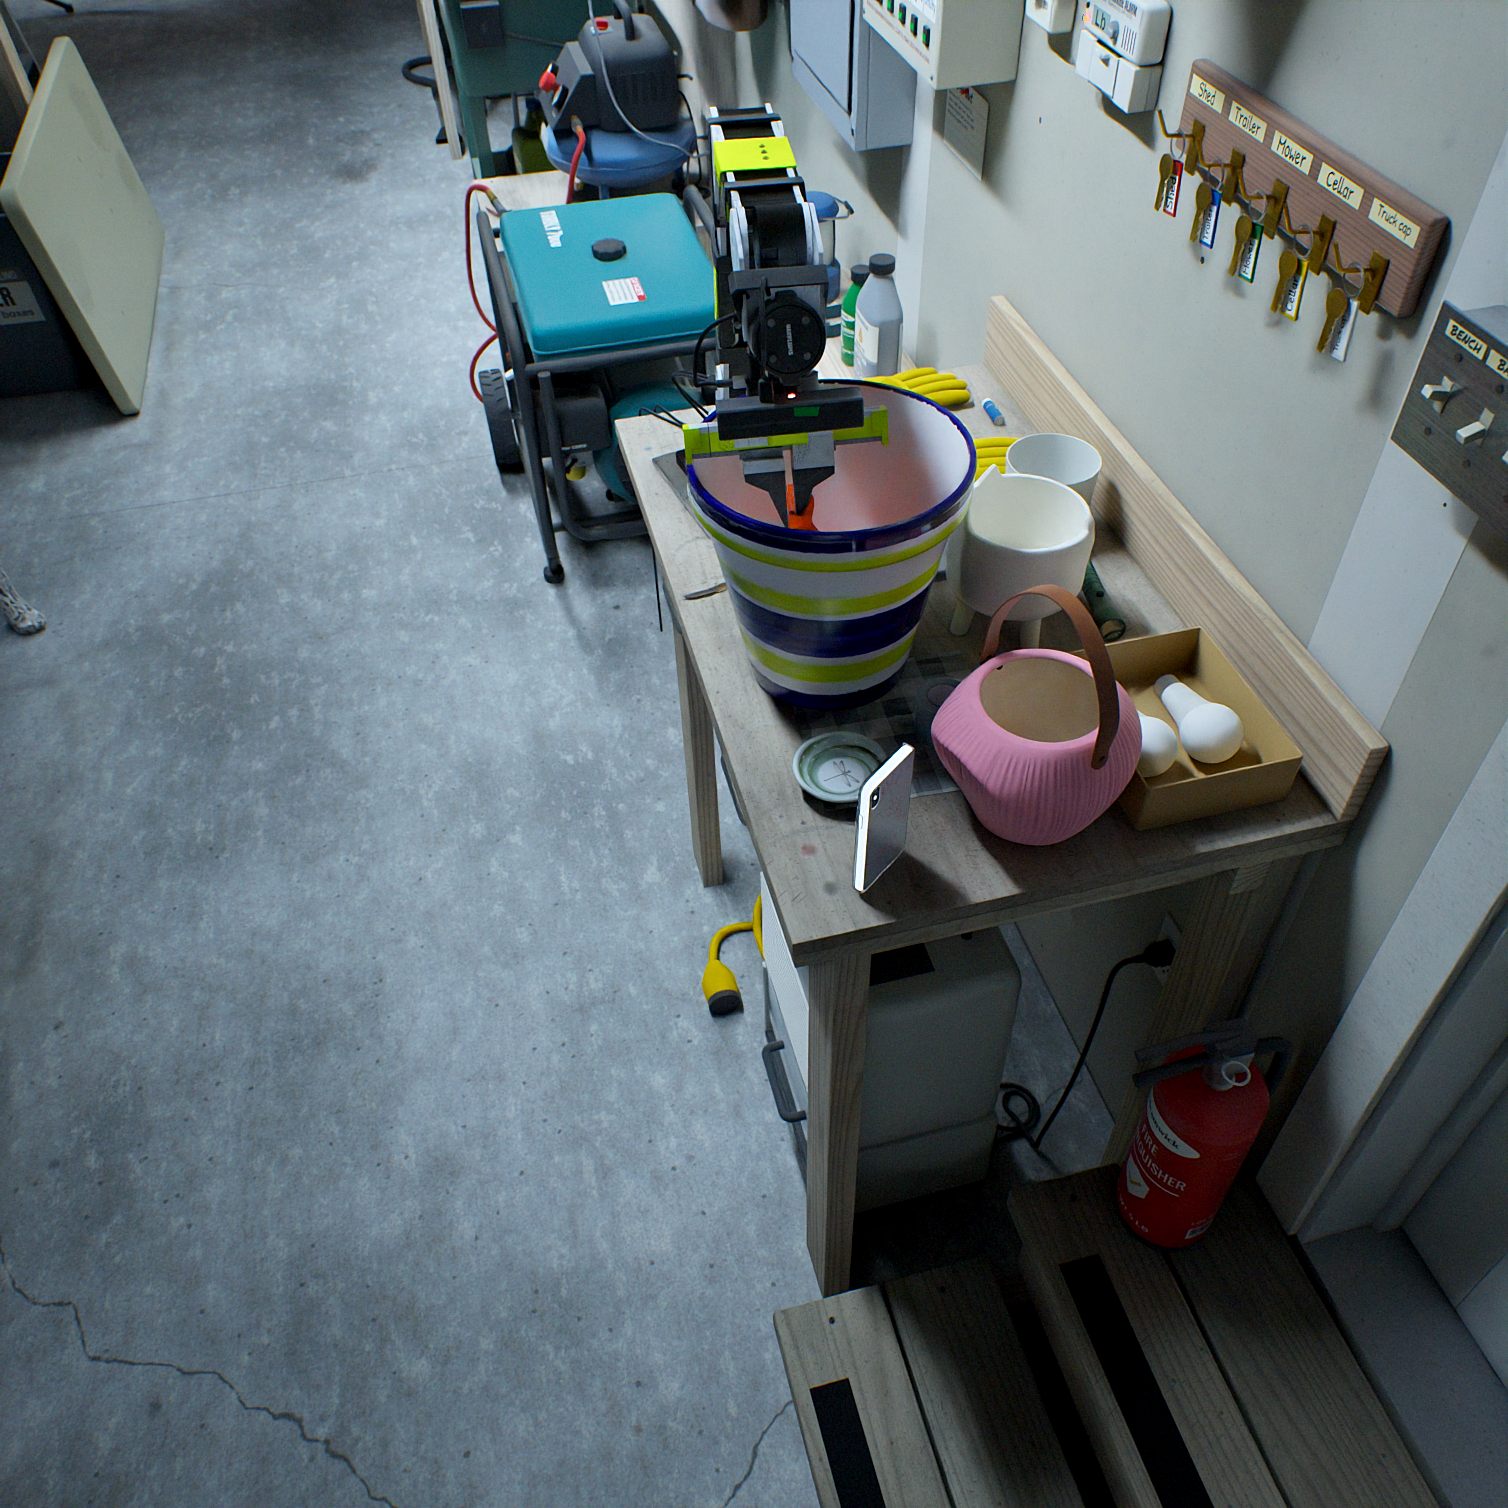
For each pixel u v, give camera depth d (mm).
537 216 2921
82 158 3685
